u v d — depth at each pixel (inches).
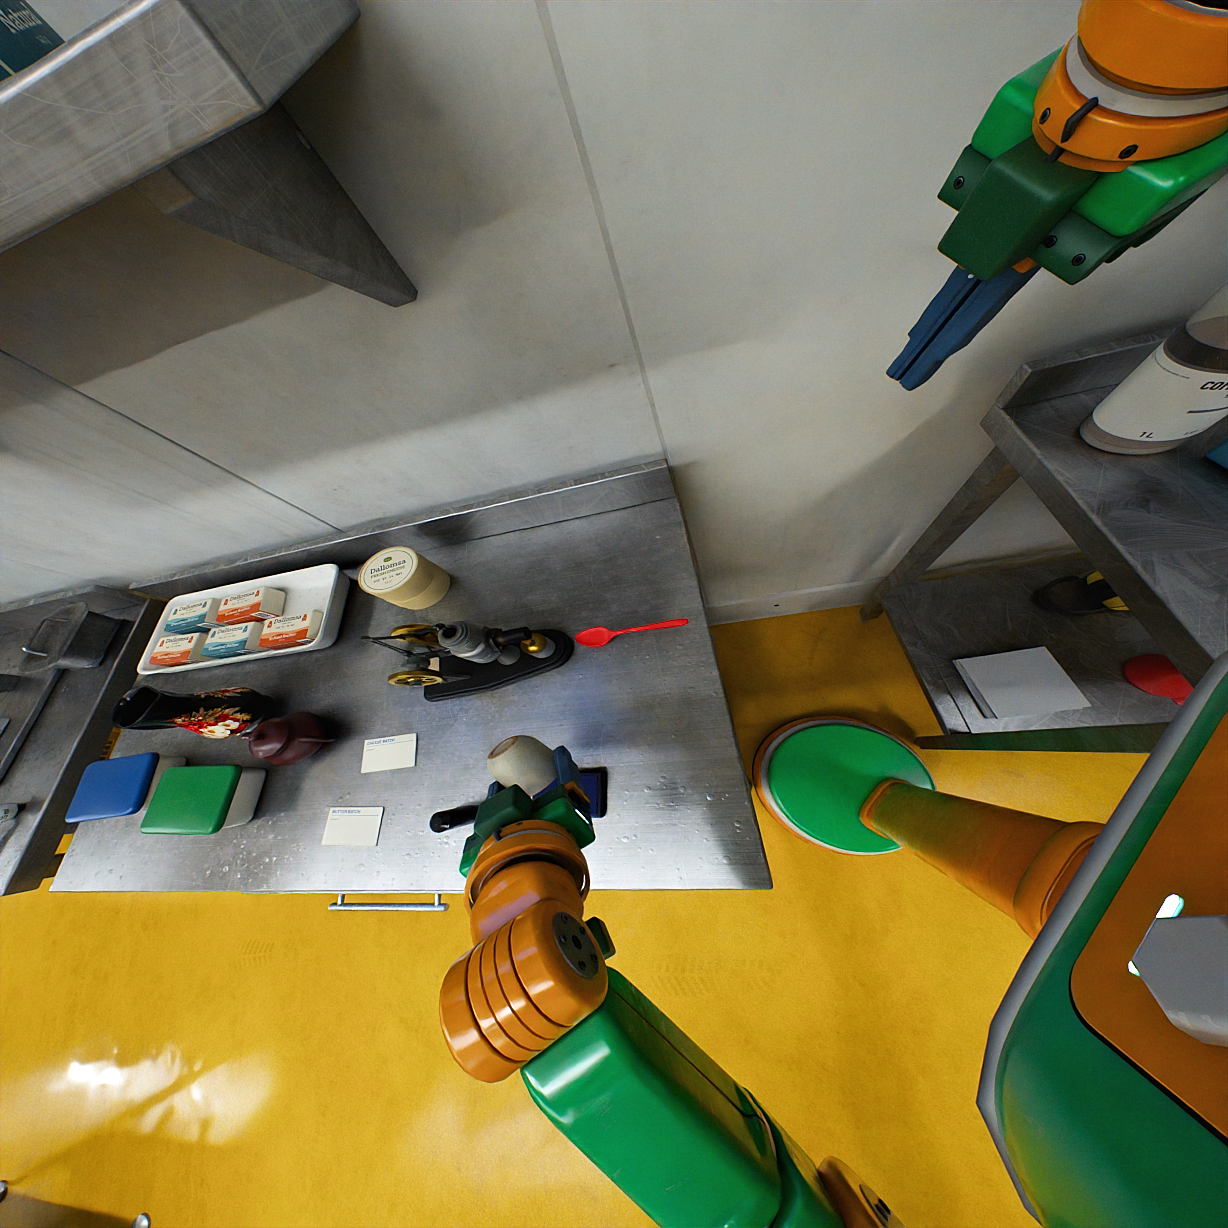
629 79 10.84
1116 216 5.92
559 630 23.04
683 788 17.85
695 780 17.86
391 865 19.73
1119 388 16.49
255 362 17.38
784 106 11.50
